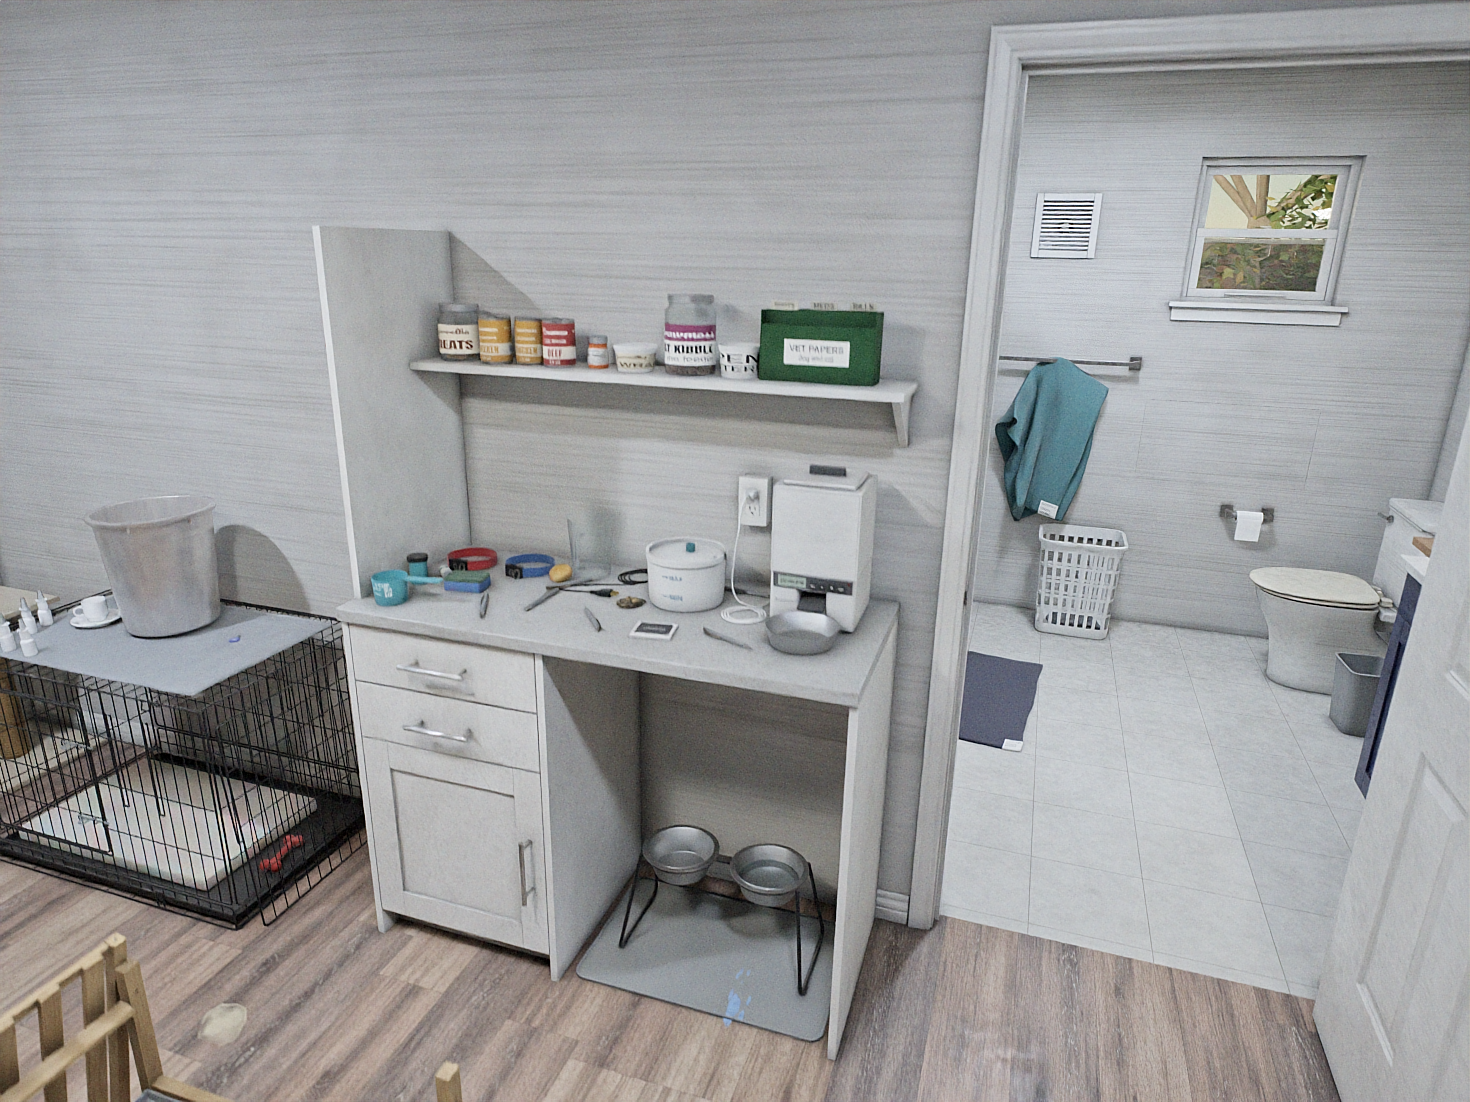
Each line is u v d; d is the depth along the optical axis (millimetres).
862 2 1865
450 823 2205
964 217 1919
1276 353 3999
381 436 2150
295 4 2259
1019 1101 1941
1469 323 3753
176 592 2506
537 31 2090
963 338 1970
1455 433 3789
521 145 2179
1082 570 4206
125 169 2562
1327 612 3642
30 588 3201
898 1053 2052
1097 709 3633
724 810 2541
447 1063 1363
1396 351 3859
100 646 2499
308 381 2571
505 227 2251
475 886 2238
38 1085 1387
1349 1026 1945
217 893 2494
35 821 2720
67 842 2499
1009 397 4402
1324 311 3890
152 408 2784
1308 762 3279
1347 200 3810
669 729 2522
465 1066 1998
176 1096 1581
